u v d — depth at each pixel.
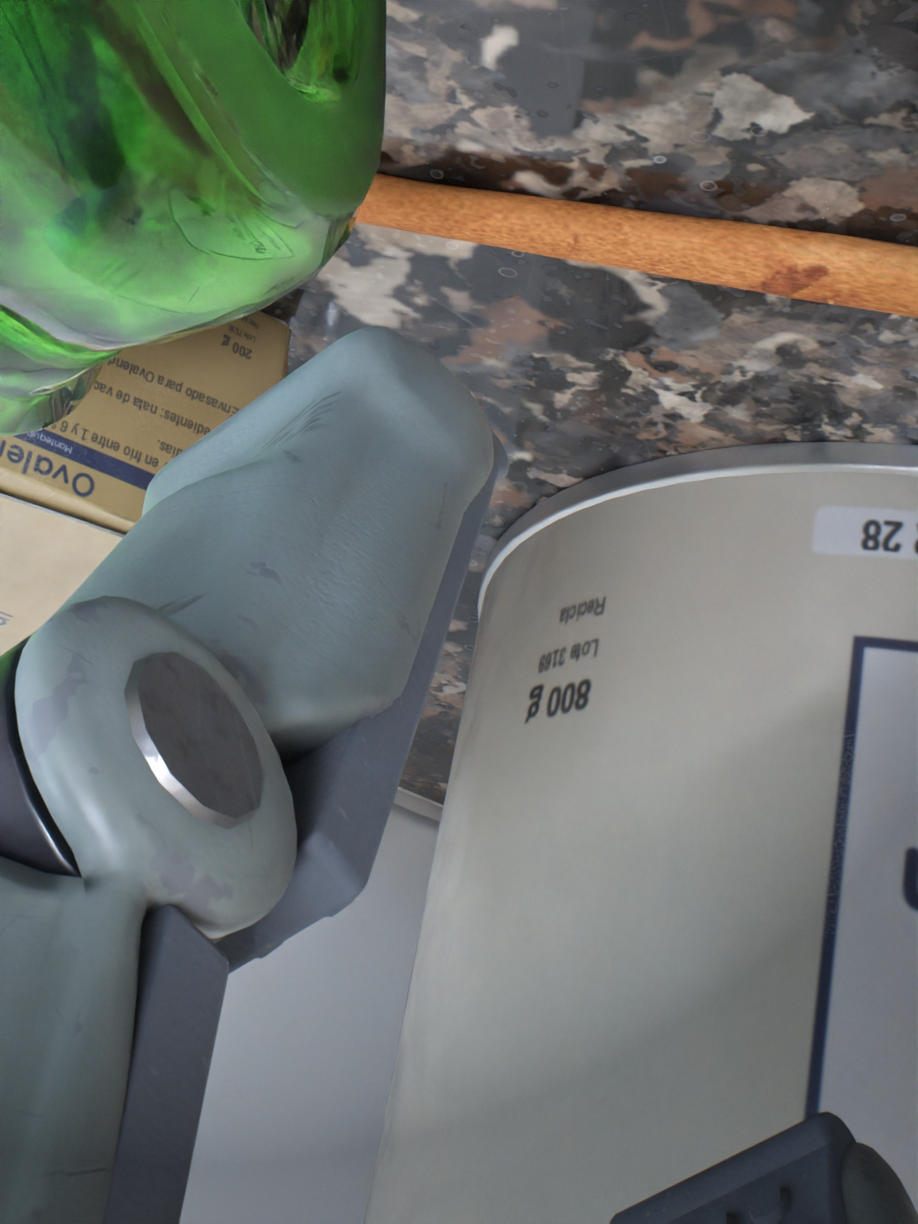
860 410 0.285
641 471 0.307
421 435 0.135
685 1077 0.257
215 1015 0.090
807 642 0.280
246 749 0.100
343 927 0.418
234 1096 0.397
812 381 0.283
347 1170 0.401
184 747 0.096
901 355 0.273
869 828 0.265
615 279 0.274
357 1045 0.411
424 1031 0.294
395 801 0.433
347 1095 0.407
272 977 0.409
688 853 0.272
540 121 0.252
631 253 0.259
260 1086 0.400
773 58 0.235
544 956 0.278
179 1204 0.082
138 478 0.280
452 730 0.400
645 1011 0.264
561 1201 0.258
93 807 0.092
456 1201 0.270
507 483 0.322
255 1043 0.403
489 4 0.238
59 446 0.277
